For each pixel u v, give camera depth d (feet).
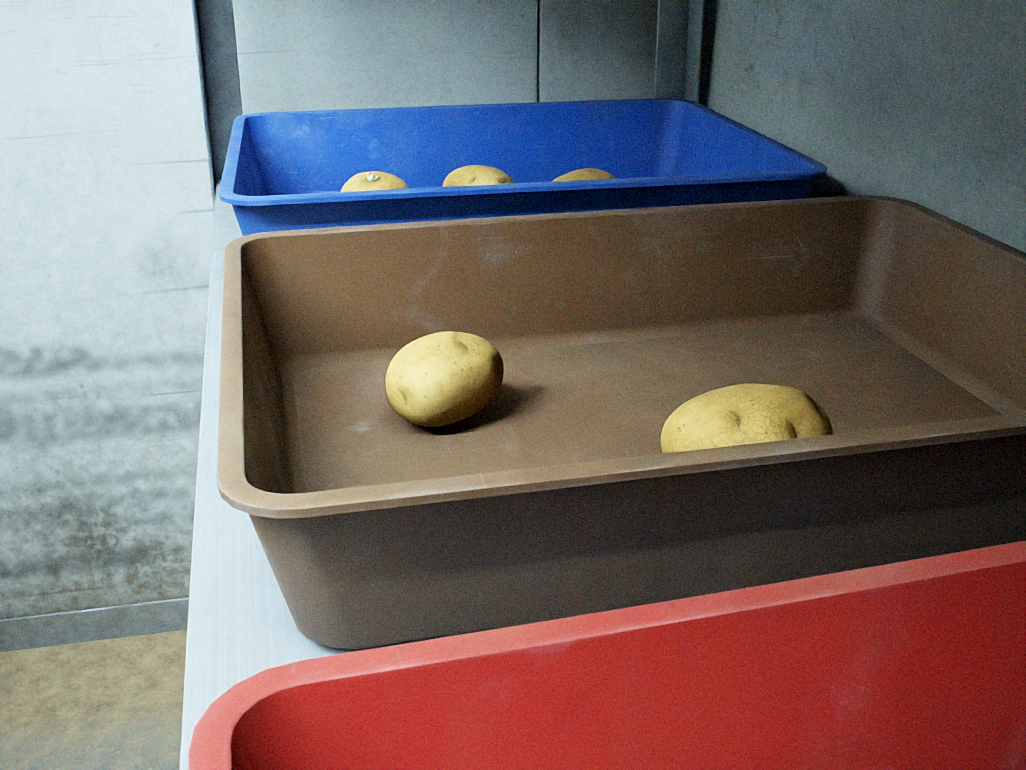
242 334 1.544
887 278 2.222
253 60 3.569
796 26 2.989
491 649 0.890
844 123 2.794
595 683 0.918
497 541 1.210
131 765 3.645
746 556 1.318
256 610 1.353
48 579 4.131
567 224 2.101
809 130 2.976
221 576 1.421
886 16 2.558
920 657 1.000
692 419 1.519
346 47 3.618
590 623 0.920
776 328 2.211
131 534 4.136
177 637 4.289
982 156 2.265
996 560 1.004
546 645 0.900
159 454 4.035
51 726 3.816
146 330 3.842
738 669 0.952
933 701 1.014
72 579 4.155
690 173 3.206
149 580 4.228
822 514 1.304
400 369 1.738
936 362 2.036
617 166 3.338
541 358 2.069
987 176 2.256
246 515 1.563
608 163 3.331
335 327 2.044
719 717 0.957
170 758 3.677
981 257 1.957
